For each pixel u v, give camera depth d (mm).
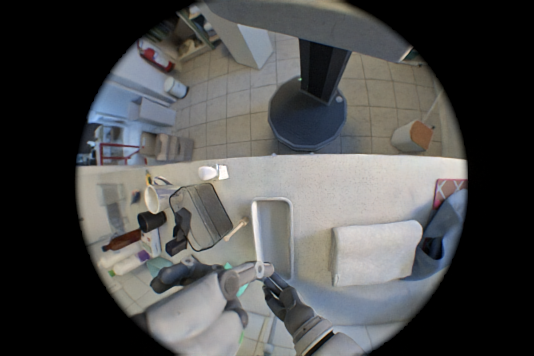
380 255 228
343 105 778
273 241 329
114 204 759
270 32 1033
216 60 1226
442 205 193
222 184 349
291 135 895
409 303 246
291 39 999
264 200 319
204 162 356
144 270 526
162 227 457
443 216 184
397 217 246
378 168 248
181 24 962
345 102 771
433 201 215
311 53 457
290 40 1003
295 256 322
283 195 310
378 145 962
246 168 325
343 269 243
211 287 61
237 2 136
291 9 124
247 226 346
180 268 86
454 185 190
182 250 440
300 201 301
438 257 199
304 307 153
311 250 309
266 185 317
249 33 720
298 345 105
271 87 1126
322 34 151
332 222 288
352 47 153
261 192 323
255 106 1190
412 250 208
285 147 1172
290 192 305
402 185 236
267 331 324
